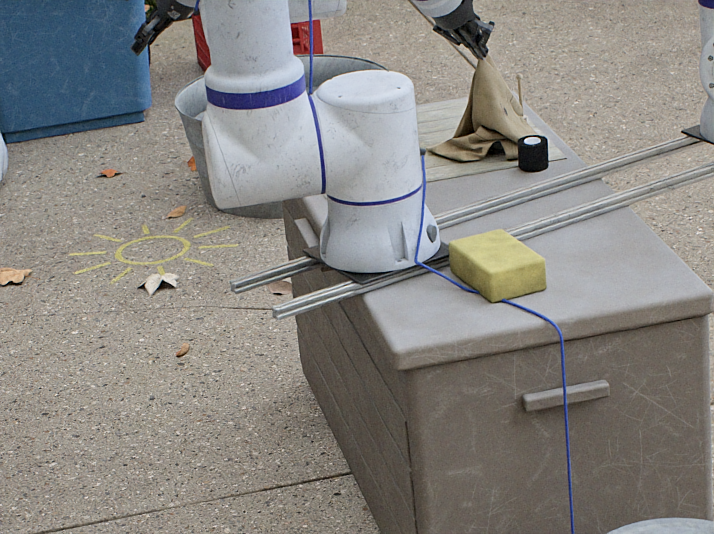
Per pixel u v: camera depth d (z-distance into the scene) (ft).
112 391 14.657
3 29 19.119
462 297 11.043
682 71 19.783
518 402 10.884
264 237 16.985
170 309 15.851
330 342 12.889
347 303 12.071
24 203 18.210
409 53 21.078
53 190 18.437
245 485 13.245
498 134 12.832
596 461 11.142
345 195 11.133
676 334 10.932
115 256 16.913
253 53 10.668
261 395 14.382
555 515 11.224
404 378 10.742
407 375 10.704
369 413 11.935
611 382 10.962
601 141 18.276
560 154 12.811
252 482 13.272
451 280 11.133
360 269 11.216
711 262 15.710
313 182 11.020
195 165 17.769
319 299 11.074
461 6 12.264
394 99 10.908
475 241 11.232
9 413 14.492
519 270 10.905
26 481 13.566
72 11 19.191
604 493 11.237
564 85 19.733
